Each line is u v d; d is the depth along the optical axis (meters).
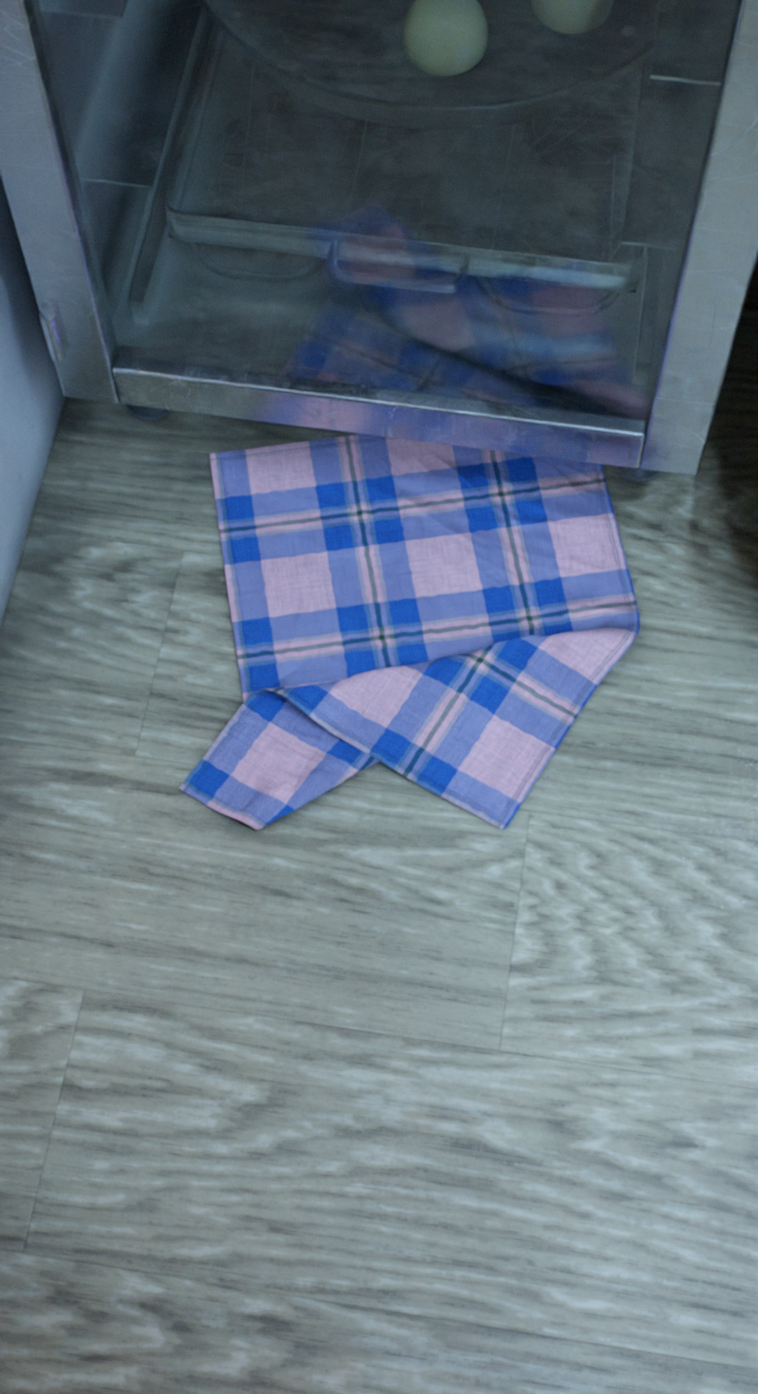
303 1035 1.276
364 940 1.307
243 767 1.365
